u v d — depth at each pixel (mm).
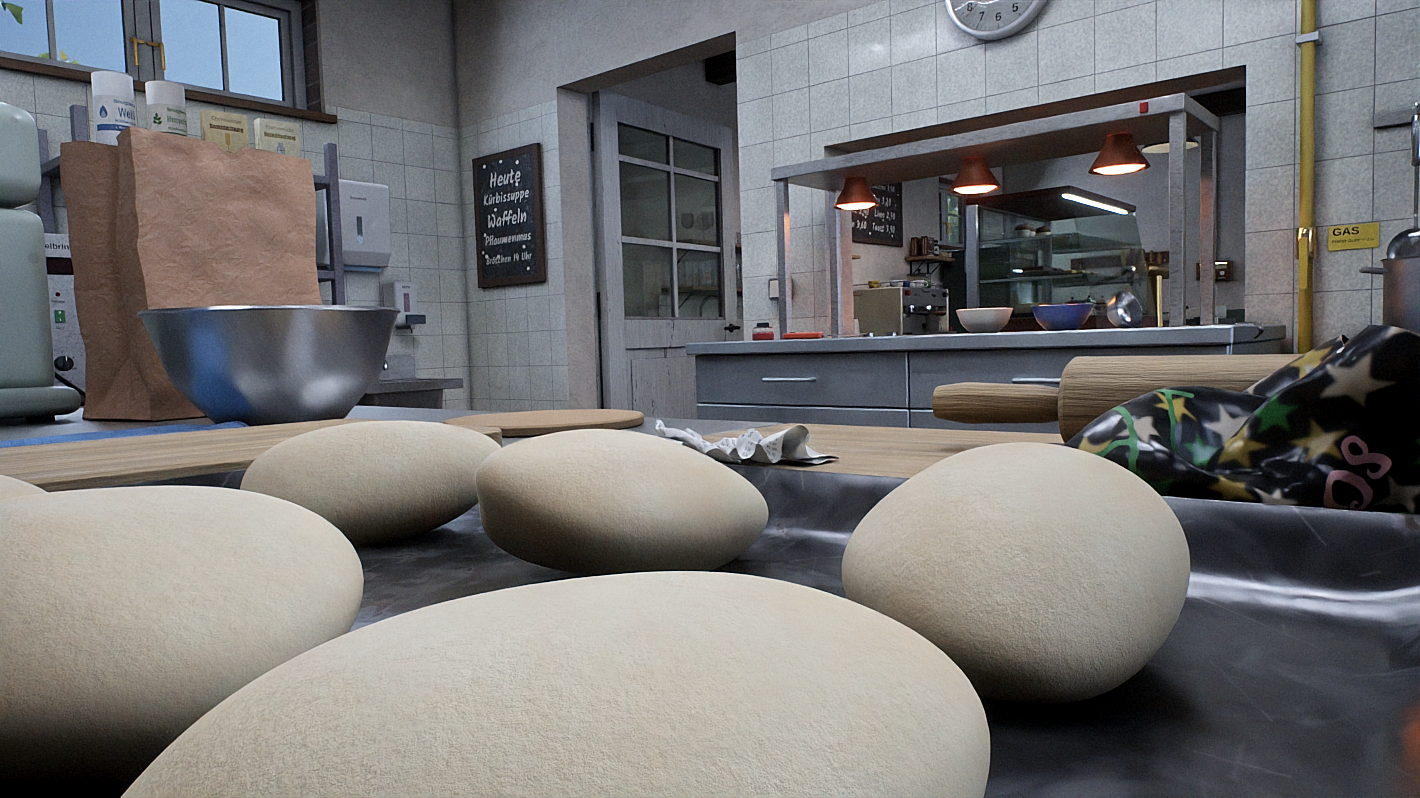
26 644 146
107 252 1161
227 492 192
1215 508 267
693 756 77
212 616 155
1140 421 381
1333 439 346
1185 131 1999
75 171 1158
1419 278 1768
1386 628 215
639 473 263
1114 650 164
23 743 143
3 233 1188
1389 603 228
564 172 3839
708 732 79
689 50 3378
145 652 147
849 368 2301
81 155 1156
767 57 3098
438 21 4169
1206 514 268
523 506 254
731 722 80
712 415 2605
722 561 282
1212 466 371
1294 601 238
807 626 94
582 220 3919
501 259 4078
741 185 3206
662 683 82
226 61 3646
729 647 88
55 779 149
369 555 327
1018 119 2691
